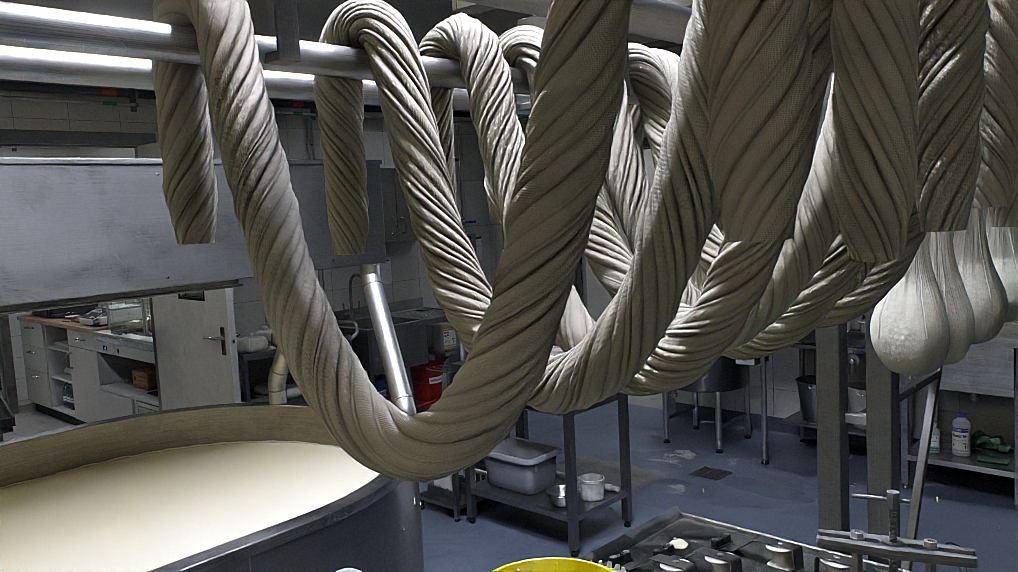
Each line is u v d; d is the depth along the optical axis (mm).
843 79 673
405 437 770
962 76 787
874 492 1973
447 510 4658
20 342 7593
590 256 1293
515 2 761
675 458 5366
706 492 4738
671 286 825
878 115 660
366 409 823
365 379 859
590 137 612
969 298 1897
